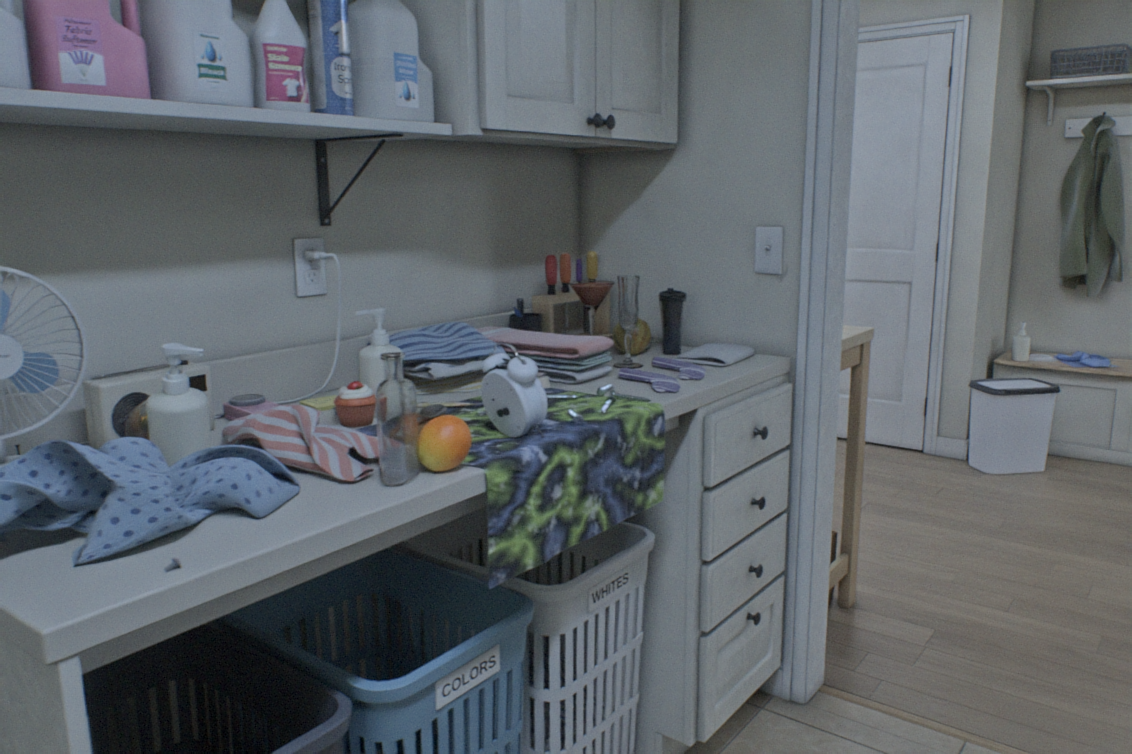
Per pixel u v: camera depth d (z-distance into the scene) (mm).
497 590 1613
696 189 2241
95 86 1186
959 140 4144
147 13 1278
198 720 1515
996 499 3806
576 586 1631
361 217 1859
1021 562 3156
